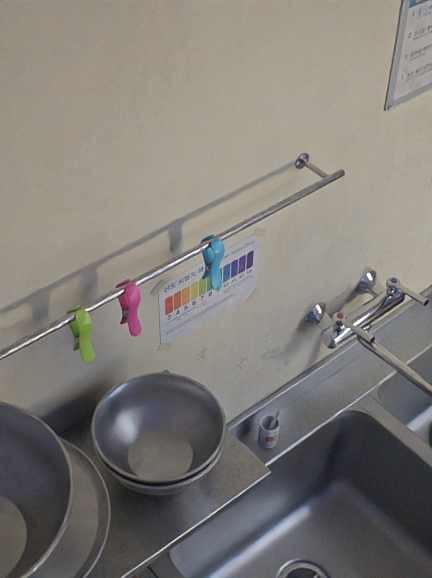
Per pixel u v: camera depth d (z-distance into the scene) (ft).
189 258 3.966
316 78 4.220
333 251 5.307
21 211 3.428
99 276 3.971
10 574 3.413
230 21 3.606
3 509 3.655
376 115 4.770
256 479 4.262
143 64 3.421
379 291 5.721
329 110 4.445
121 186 3.734
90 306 3.695
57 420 4.381
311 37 4.017
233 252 4.583
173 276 4.353
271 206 4.216
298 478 6.073
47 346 4.002
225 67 3.746
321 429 5.888
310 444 5.884
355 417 6.014
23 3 2.895
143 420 4.370
